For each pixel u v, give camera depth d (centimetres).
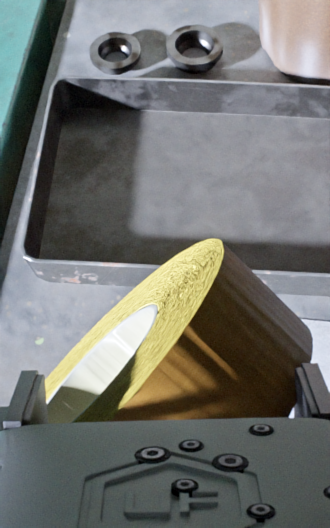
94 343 37.0
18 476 20.3
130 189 69.2
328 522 18.1
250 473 20.1
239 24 78.2
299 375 28.4
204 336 28.0
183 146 71.2
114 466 20.5
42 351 62.7
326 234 66.7
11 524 18.4
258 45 76.9
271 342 29.6
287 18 68.9
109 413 27.1
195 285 30.8
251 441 21.5
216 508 18.8
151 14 79.1
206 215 67.8
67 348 62.8
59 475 20.2
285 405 28.7
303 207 67.9
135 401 26.8
